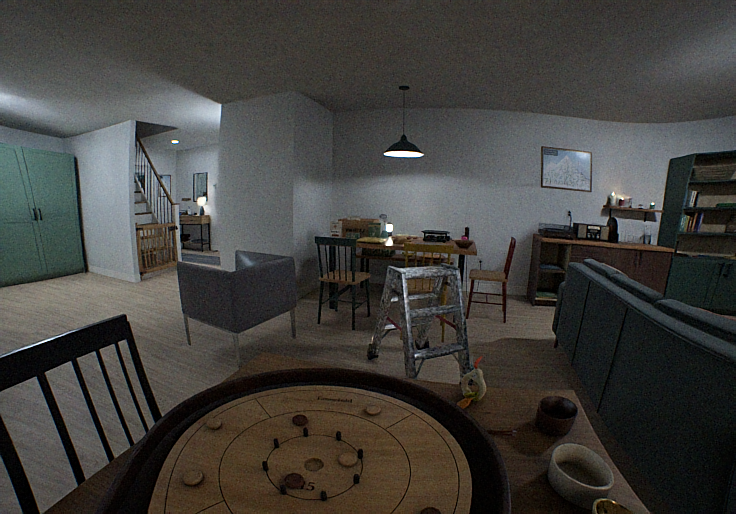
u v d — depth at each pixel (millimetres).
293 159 3515
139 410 803
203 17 1618
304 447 531
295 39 2086
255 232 3817
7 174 3504
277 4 1571
